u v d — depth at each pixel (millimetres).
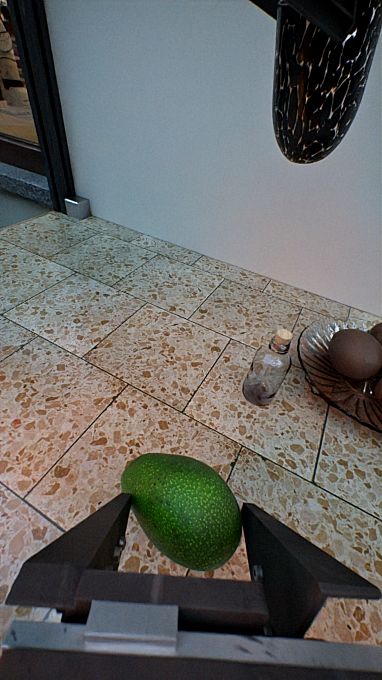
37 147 950
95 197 640
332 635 206
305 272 514
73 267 510
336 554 241
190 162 497
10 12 458
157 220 598
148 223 613
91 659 68
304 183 435
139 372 357
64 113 557
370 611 218
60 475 263
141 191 576
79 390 330
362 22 186
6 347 364
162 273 527
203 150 476
